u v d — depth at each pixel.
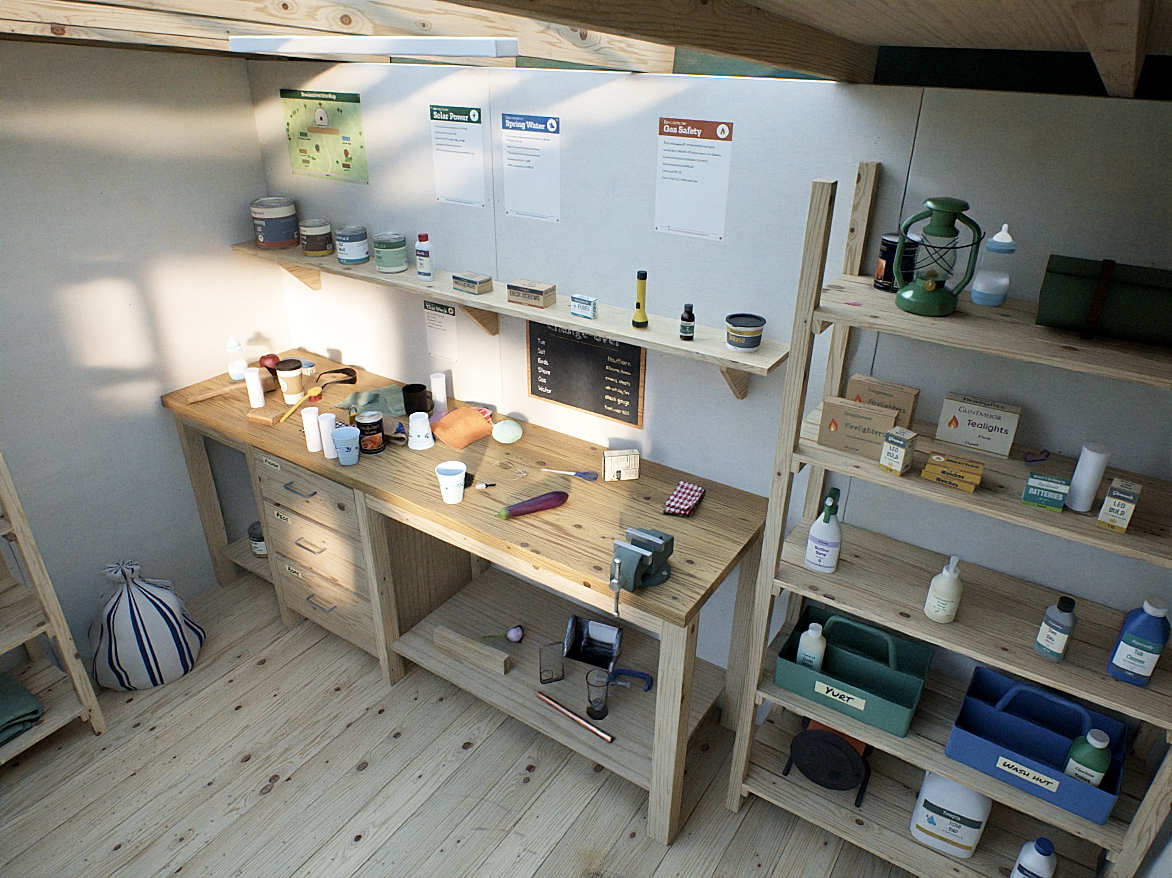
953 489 1.664
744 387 2.185
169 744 2.593
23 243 2.400
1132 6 0.521
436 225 2.632
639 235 2.217
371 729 2.664
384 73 2.504
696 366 2.279
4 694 2.485
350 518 2.552
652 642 2.788
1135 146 1.520
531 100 2.242
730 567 2.046
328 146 2.772
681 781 2.224
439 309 2.777
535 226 2.406
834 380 2.014
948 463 1.674
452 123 2.429
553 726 2.447
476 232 2.546
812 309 1.644
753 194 1.989
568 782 2.484
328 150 2.780
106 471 2.814
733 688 2.593
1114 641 1.769
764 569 1.973
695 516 2.220
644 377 2.389
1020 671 1.696
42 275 2.469
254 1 1.140
